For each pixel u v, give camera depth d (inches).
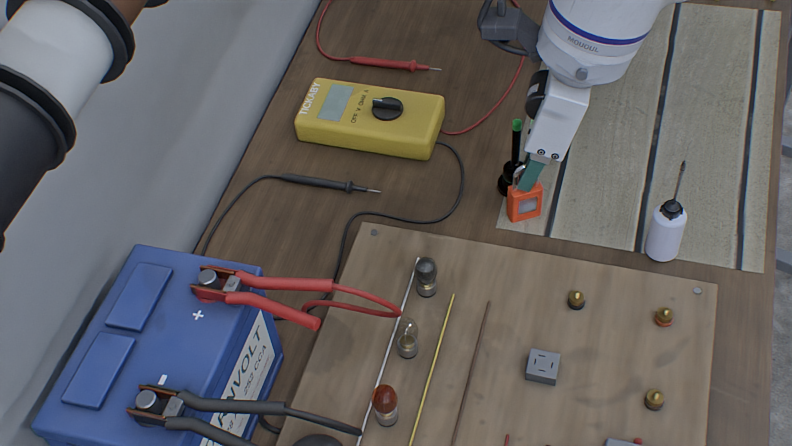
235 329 34.27
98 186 36.20
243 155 49.27
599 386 37.61
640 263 42.36
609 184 45.32
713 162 45.74
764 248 42.39
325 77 51.54
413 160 47.24
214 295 34.37
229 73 45.87
